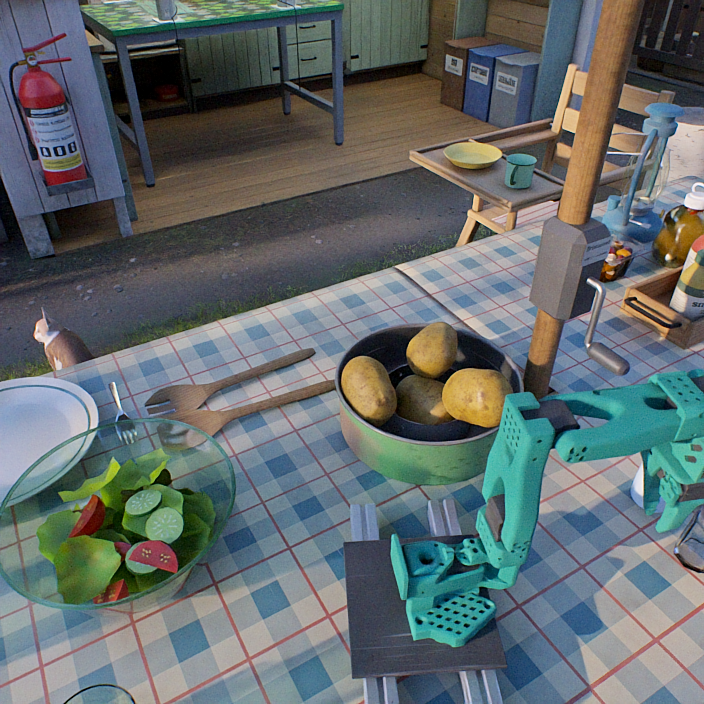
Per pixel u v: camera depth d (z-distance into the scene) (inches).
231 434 34.79
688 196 46.01
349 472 32.54
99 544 26.40
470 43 167.38
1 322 94.79
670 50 193.60
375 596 25.32
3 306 98.27
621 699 23.45
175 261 109.02
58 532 27.79
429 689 23.91
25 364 86.64
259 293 100.28
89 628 25.98
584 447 18.90
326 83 190.64
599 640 25.30
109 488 29.97
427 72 202.75
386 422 33.70
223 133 160.97
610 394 20.53
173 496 28.65
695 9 182.93
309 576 27.79
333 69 142.91
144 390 37.68
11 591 27.35
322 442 34.24
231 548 28.97
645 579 27.46
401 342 37.73
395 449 30.52
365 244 113.23
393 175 139.85
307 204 126.80
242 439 34.48
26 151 98.58
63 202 105.46
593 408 20.64
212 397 37.21
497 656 23.36
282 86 167.98
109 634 25.77
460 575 23.49
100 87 105.91
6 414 35.77
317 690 23.94
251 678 24.32
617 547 28.80
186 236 116.34
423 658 23.32
